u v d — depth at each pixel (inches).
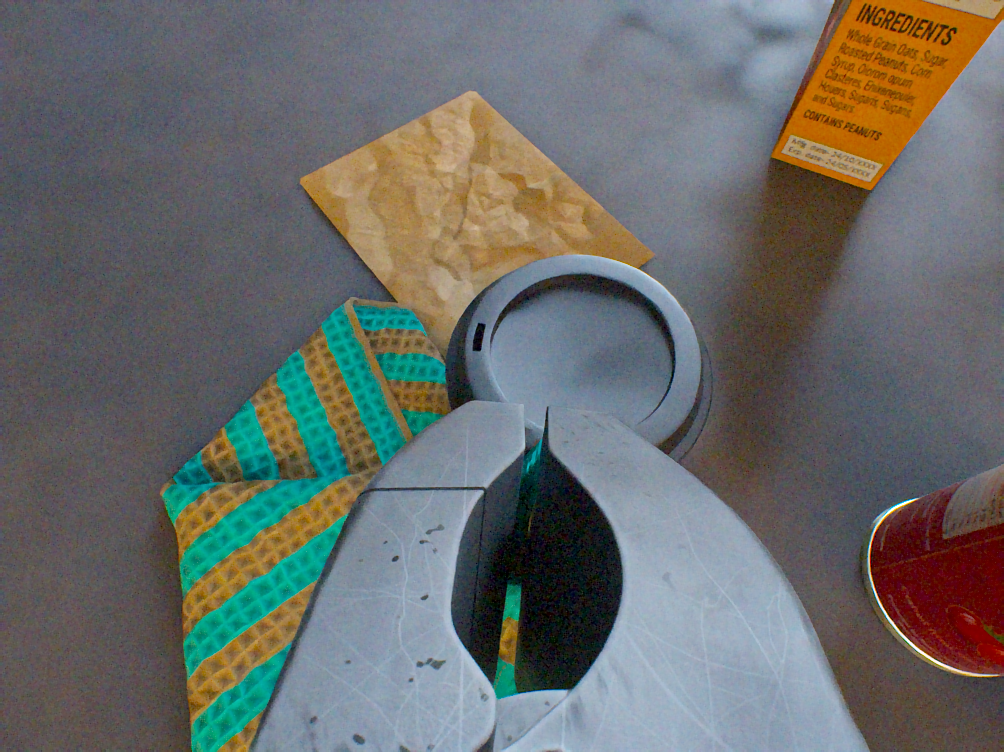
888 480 10.97
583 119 15.26
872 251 13.36
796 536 10.51
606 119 15.26
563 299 7.45
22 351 12.18
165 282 12.95
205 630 9.02
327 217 13.79
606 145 14.84
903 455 11.19
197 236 13.53
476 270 13.05
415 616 2.75
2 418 11.51
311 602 2.78
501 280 7.40
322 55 16.39
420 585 2.91
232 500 9.81
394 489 3.58
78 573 10.21
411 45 16.59
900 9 10.92
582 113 15.36
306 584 9.54
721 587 3.08
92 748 9.06
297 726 2.28
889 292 12.86
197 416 11.53
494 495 3.93
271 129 15.08
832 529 10.57
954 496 8.62
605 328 7.22
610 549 3.45
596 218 13.68
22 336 12.34
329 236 13.53
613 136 14.99
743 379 11.91
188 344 12.25
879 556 9.84
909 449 11.25
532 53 16.44
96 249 13.36
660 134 15.02
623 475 4.04
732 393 11.77
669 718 2.44
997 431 11.41
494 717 2.38
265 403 11.10
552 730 2.35
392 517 3.34
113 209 13.89
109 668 9.56
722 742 2.37
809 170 14.47
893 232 13.61
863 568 10.19
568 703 2.45
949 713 9.29
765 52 16.47
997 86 15.85
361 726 2.30
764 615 2.94
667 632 2.80
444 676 2.51
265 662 8.83
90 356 12.13
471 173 14.35
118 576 10.19
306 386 11.35
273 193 14.12
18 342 12.27
